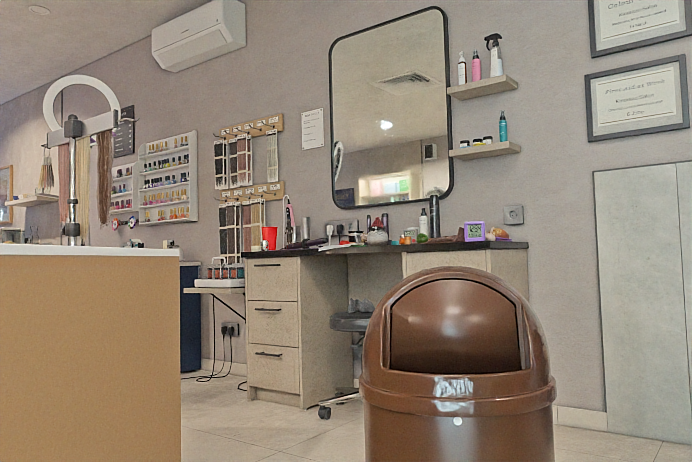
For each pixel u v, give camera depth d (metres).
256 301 2.894
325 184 3.203
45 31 4.216
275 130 3.406
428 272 0.840
